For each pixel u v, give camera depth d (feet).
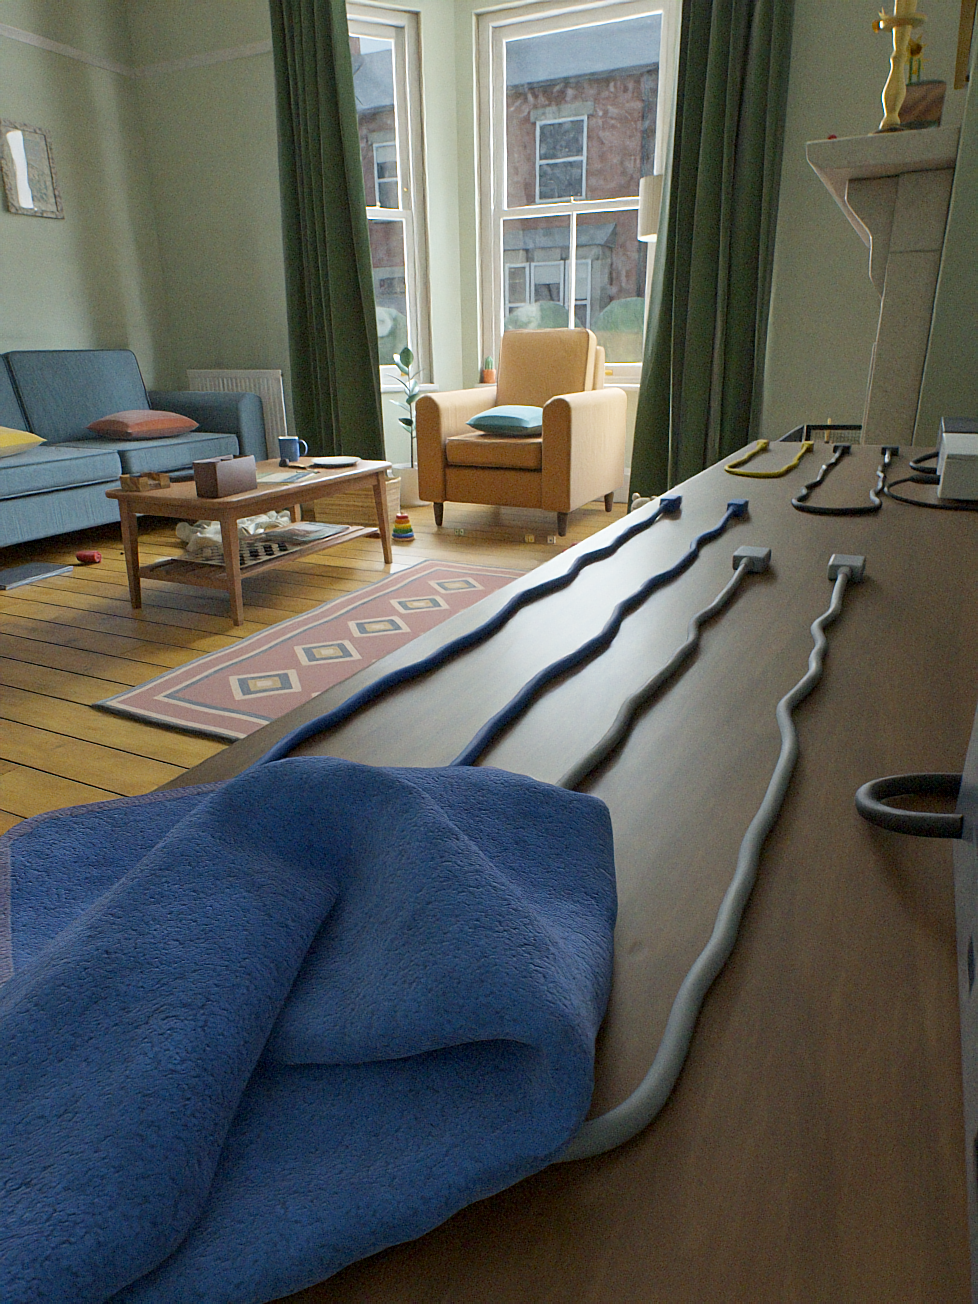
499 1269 0.451
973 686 1.200
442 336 15.979
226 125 14.401
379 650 8.185
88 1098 0.469
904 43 4.035
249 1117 0.525
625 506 15.404
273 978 0.554
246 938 0.568
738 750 1.021
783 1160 0.509
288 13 12.759
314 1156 0.492
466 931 0.535
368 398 14.752
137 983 0.531
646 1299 0.436
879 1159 0.509
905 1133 0.525
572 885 0.697
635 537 2.150
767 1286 0.441
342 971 0.588
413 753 1.025
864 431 4.529
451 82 14.669
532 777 0.964
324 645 8.324
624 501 15.649
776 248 11.287
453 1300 0.437
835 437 11.693
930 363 3.972
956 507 2.438
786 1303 0.434
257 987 0.542
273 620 9.220
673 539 2.122
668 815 0.883
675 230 11.435
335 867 0.698
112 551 12.488
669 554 1.972
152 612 9.561
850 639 1.395
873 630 1.437
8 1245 0.406
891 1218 0.475
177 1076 0.478
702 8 10.440
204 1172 0.459
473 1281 0.446
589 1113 0.542
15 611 9.665
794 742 1.002
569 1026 0.492
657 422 12.400
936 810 0.885
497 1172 0.461
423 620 9.064
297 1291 0.432
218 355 16.028
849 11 10.148
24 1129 0.459
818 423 11.733
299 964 0.585
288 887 0.630
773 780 0.918
